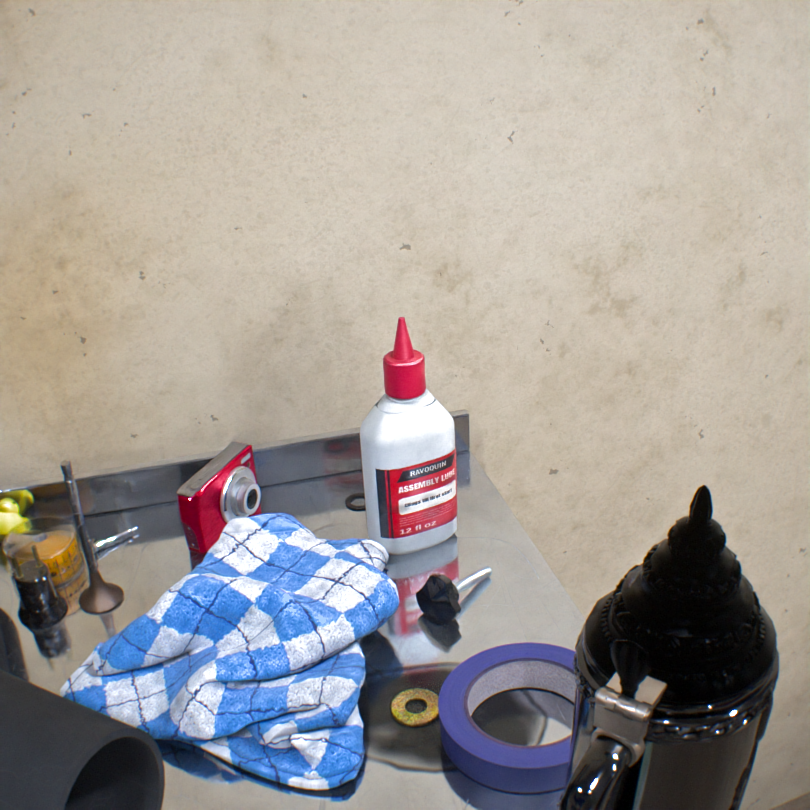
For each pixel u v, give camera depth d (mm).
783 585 1193
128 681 595
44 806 406
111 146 732
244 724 542
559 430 975
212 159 762
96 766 507
